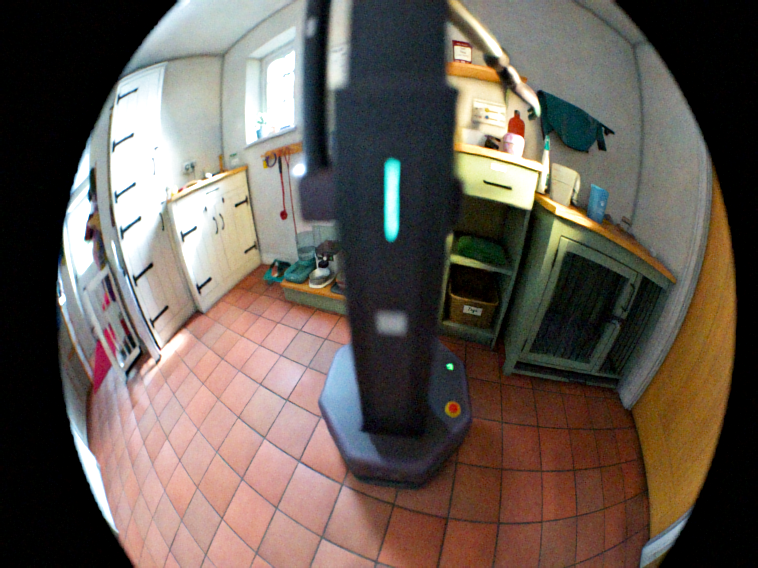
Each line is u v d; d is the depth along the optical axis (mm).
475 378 1015
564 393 894
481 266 941
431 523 548
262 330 1223
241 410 804
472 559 433
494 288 1162
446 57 165
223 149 1381
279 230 1700
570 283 1146
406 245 290
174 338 1074
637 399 636
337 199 267
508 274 915
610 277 984
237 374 952
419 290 327
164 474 406
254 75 1028
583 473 556
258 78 1087
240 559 330
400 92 189
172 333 1087
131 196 471
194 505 396
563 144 793
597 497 443
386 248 295
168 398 714
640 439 511
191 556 213
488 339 1157
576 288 1138
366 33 152
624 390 750
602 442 627
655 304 507
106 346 418
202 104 896
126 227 497
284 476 631
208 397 808
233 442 678
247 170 1459
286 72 1094
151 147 500
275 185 1479
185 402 740
